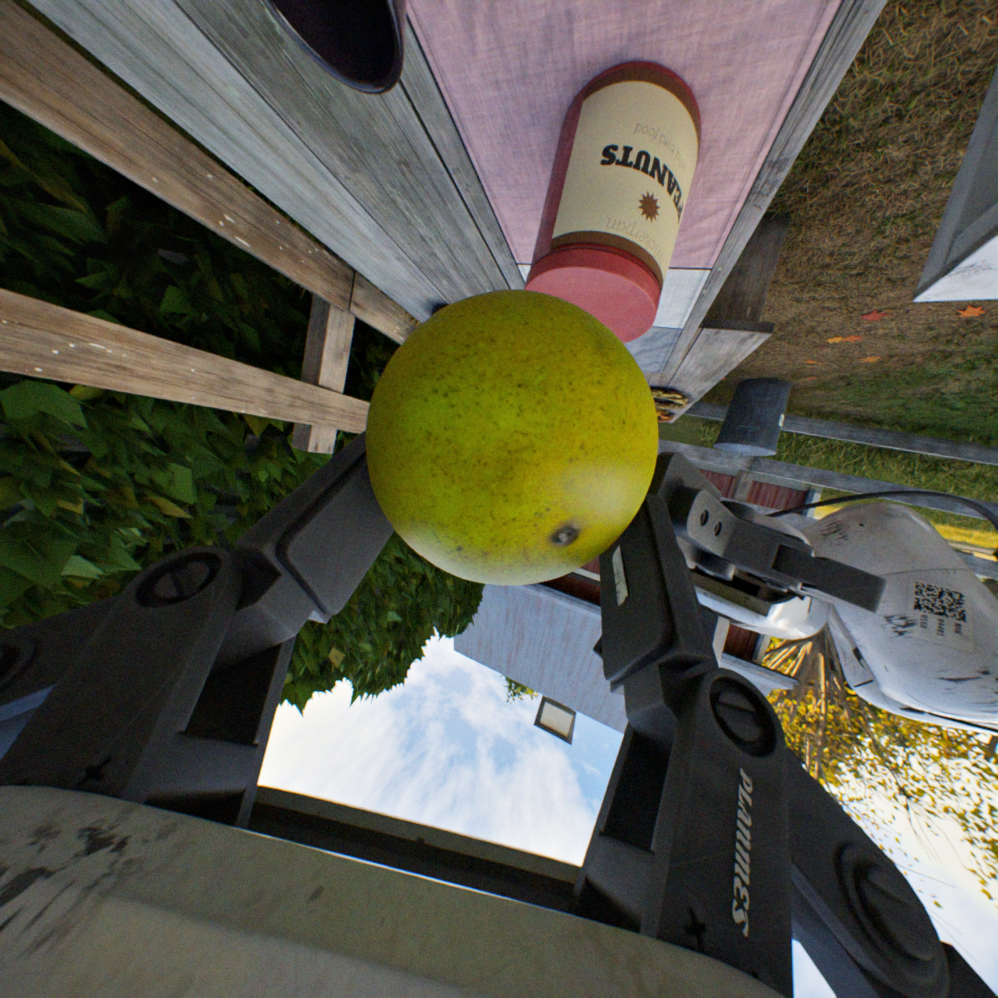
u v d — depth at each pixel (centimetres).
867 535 20.7
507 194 29.4
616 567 7.4
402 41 13.4
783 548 10.0
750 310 97.0
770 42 16.0
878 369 164.4
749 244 96.6
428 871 5.0
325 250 90.9
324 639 235.7
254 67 23.5
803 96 17.8
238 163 33.9
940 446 223.9
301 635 215.8
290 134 28.6
